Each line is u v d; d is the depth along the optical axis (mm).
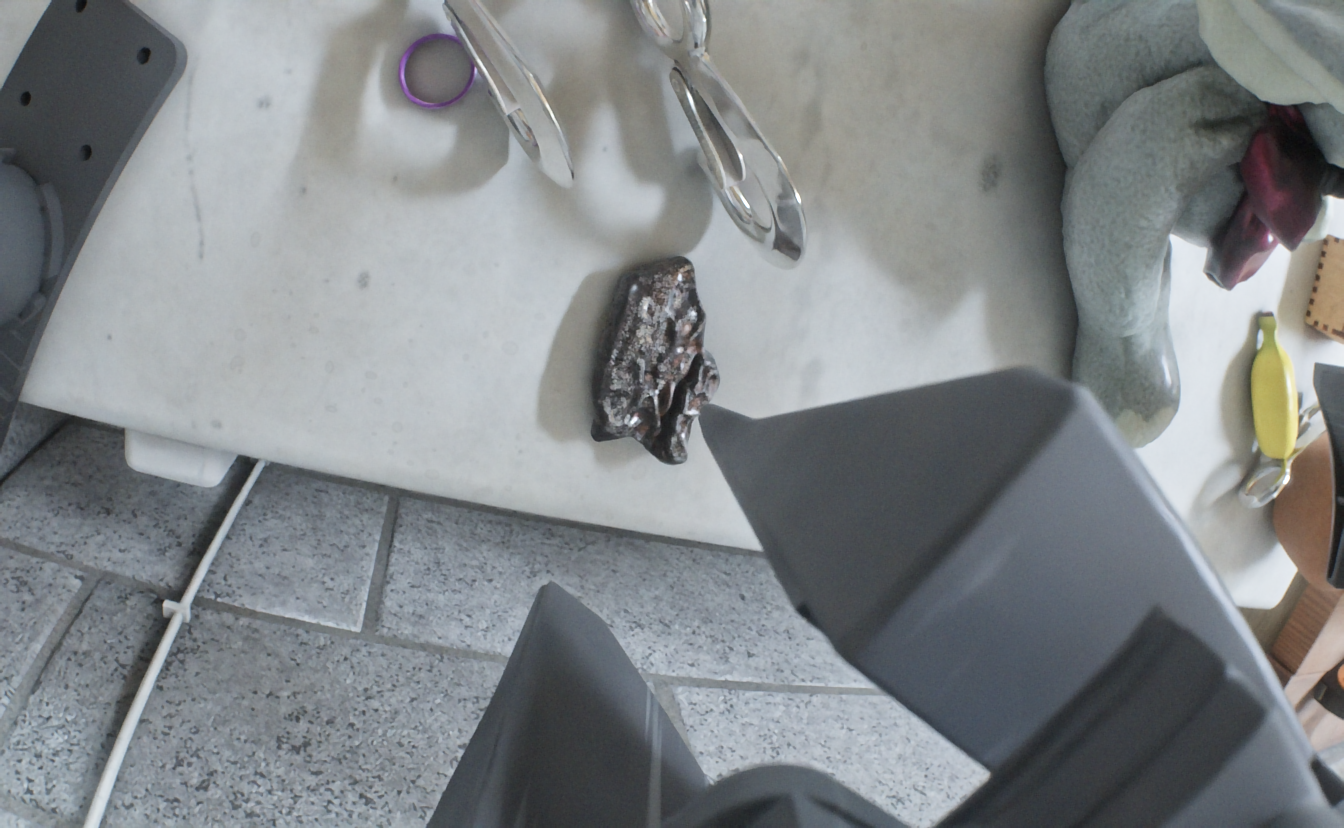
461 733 444
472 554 645
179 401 240
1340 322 329
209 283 226
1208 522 404
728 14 230
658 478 297
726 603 704
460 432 272
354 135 220
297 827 328
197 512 545
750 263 270
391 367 256
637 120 240
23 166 178
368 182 228
